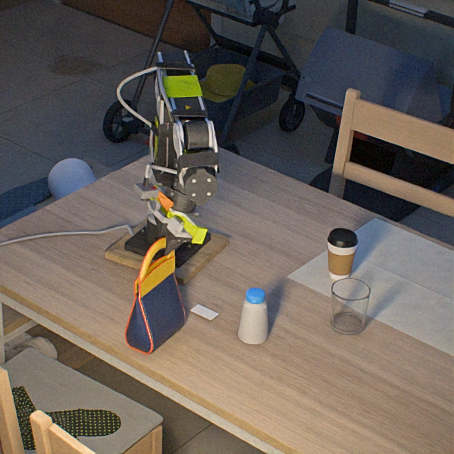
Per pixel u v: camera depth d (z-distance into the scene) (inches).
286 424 95.92
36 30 228.42
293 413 97.02
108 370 147.35
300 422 96.17
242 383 99.83
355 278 112.81
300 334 105.53
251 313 102.88
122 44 224.70
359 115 134.03
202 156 95.85
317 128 200.48
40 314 107.92
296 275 112.85
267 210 122.07
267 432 95.07
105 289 109.93
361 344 104.69
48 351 137.39
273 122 201.64
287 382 100.15
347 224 120.47
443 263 115.40
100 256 114.24
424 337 105.82
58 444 88.49
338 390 99.56
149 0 224.31
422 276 113.49
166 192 98.69
